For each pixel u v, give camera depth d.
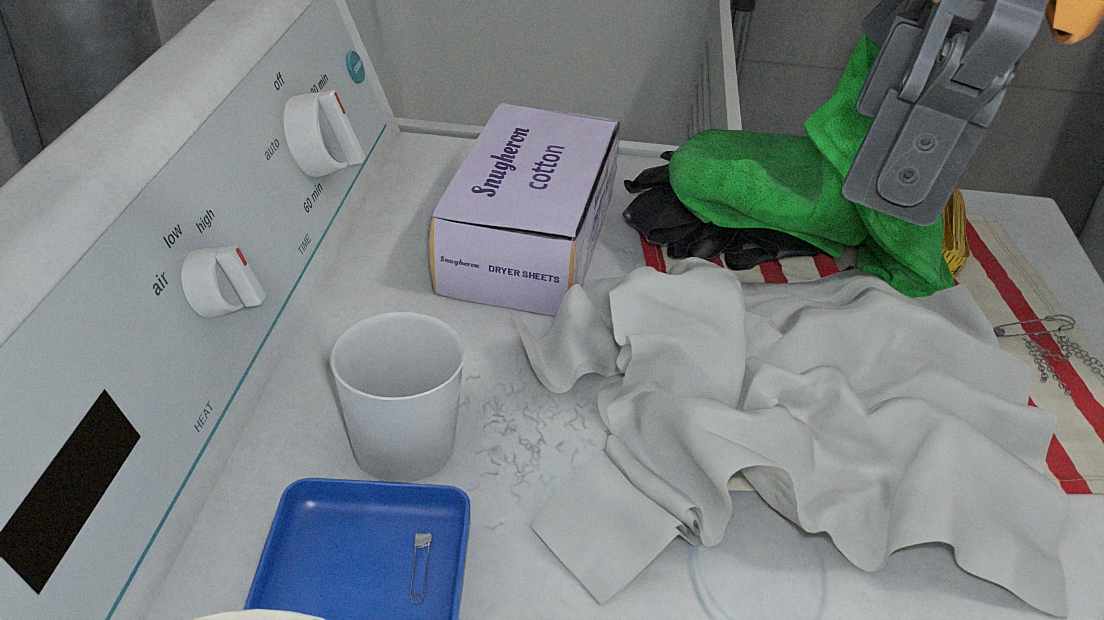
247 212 0.537
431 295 0.604
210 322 0.488
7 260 0.381
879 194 0.309
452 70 1.464
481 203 0.584
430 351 0.493
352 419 0.457
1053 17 0.258
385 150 0.740
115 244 0.430
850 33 1.613
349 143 0.611
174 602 0.418
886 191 0.300
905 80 0.286
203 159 0.505
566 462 0.496
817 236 0.614
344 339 0.469
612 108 1.468
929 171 0.292
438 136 0.774
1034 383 0.564
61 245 0.402
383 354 0.494
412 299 0.600
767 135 0.691
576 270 0.575
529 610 0.424
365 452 0.469
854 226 0.590
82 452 0.390
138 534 0.414
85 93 0.681
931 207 0.305
